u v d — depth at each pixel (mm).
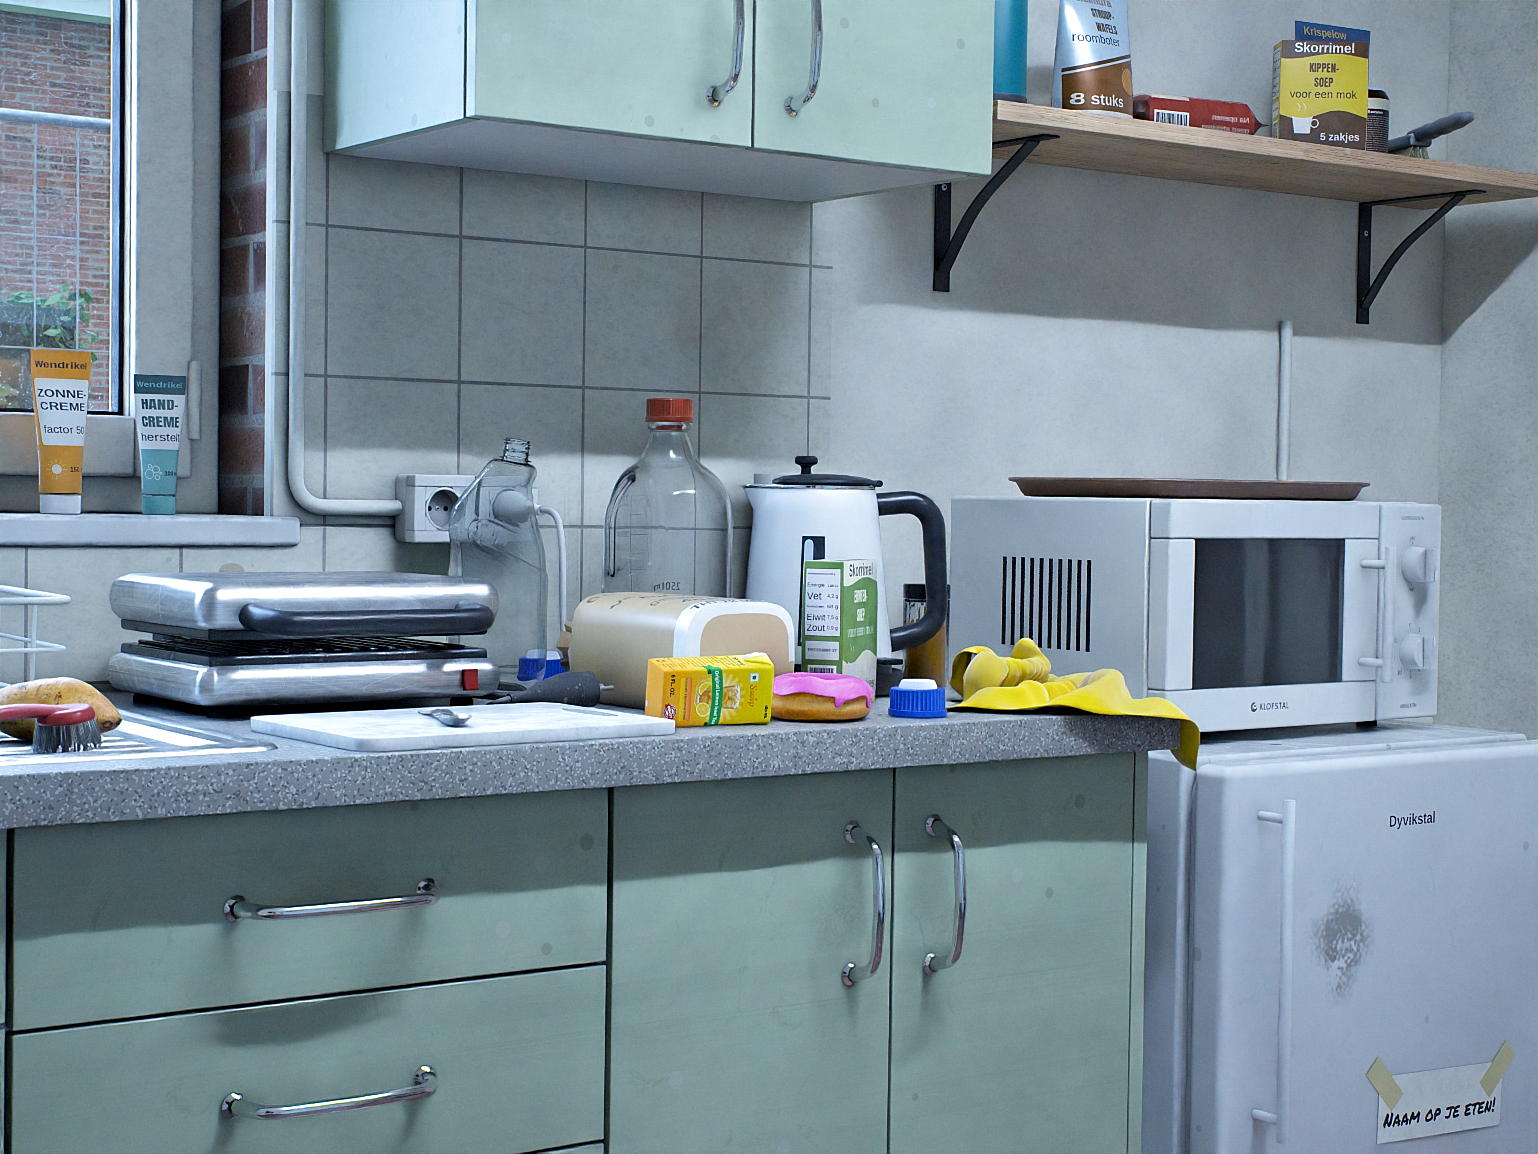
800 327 2816
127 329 2489
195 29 2518
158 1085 1792
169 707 2203
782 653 2243
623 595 2322
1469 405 3444
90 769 1718
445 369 2550
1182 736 2351
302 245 2435
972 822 2241
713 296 2744
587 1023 2006
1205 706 2571
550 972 1984
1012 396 3019
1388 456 3428
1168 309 3169
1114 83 2881
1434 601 2795
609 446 2671
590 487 2658
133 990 1779
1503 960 2652
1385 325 3415
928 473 2945
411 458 2531
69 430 2358
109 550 2347
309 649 2168
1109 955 2348
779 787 2112
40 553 2308
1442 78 3467
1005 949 2270
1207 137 2863
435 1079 1901
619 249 2670
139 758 1791
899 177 2580
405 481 2502
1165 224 3161
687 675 2075
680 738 2003
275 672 2117
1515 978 2665
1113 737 2288
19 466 2405
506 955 1959
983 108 2548
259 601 2103
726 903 2083
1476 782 2615
